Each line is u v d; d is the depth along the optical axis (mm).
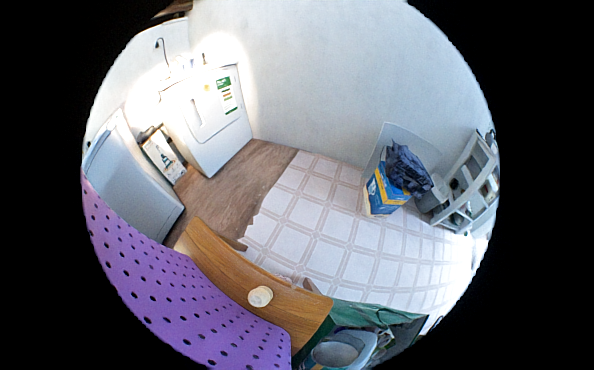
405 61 232
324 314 125
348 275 465
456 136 228
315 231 663
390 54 261
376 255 505
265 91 843
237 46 546
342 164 1004
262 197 839
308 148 1112
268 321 118
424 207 554
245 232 674
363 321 114
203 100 613
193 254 208
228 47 558
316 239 631
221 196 855
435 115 308
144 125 549
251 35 451
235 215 752
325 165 1005
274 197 834
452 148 300
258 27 385
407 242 493
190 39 418
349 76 511
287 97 817
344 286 425
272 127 1118
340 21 233
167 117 506
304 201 801
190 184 952
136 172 312
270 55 577
